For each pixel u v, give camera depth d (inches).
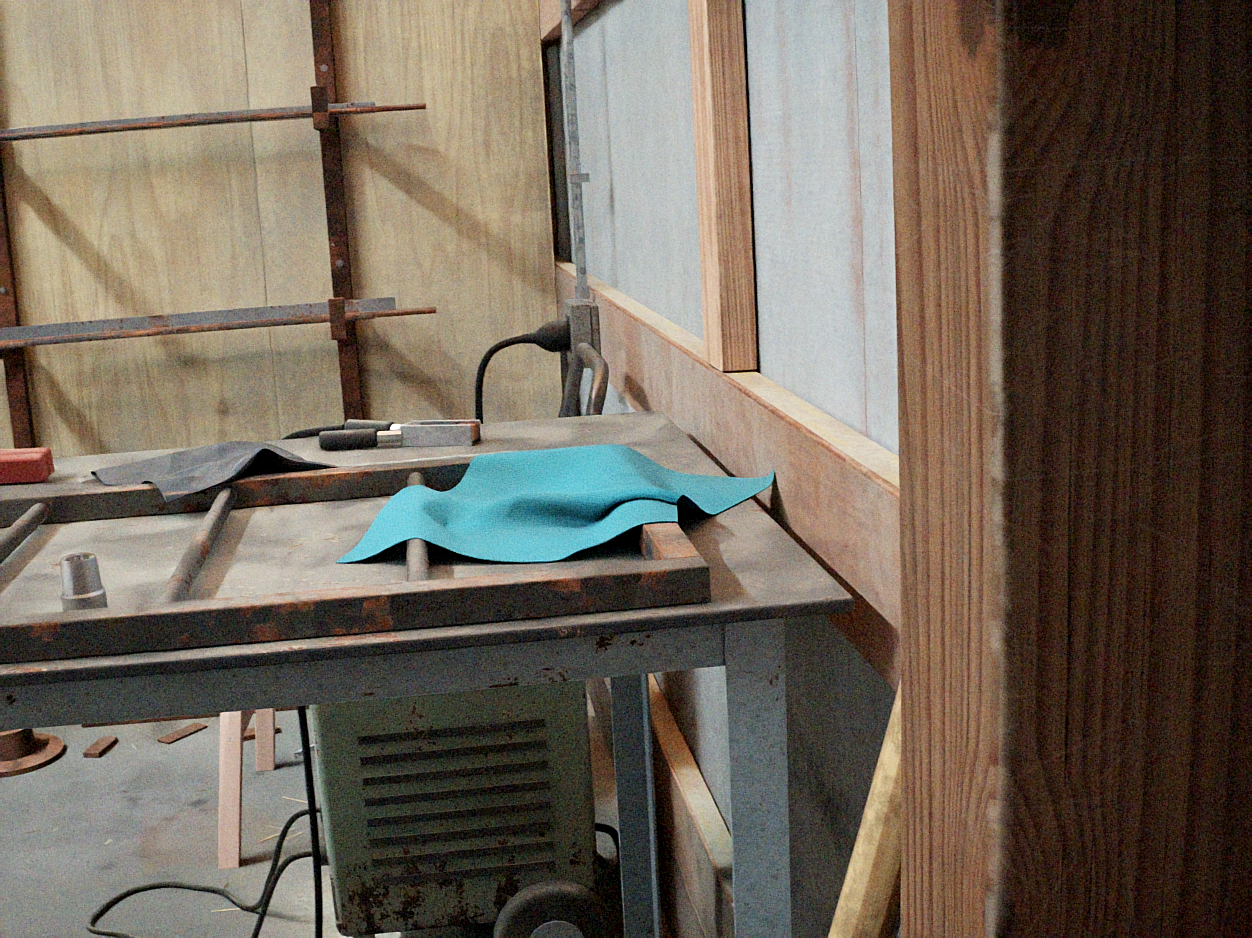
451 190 122.61
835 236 46.34
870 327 43.54
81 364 121.50
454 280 124.20
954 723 17.55
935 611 17.95
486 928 88.70
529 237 124.28
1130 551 15.97
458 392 126.22
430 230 123.07
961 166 15.80
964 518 16.69
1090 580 15.98
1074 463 15.66
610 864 94.11
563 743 79.35
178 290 121.33
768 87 53.13
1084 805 16.56
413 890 80.02
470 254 123.93
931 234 16.96
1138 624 16.17
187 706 37.06
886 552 38.49
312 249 122.11
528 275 124.93
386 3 118.73
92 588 38.33
